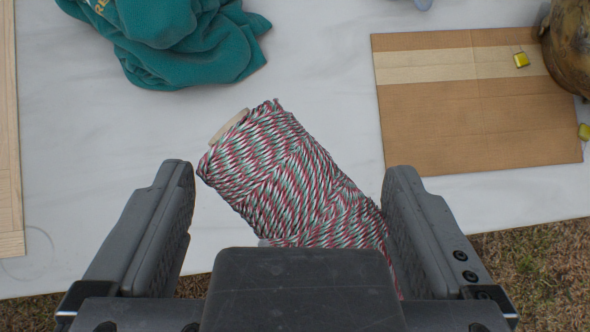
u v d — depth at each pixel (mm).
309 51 523
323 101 517
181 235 146
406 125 517
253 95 511
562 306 1267
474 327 79
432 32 535
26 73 493
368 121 518
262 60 506
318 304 57
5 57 491
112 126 494
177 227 138
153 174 491
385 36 529
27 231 472
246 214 158
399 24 537
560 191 527
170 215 124
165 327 76
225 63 473
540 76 539
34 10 503
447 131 520
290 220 149
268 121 147
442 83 527
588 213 527
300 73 519
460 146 519
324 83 520
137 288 98
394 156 511
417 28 538
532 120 531
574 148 531
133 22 385
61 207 478
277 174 145
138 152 492
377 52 525
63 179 482
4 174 475
